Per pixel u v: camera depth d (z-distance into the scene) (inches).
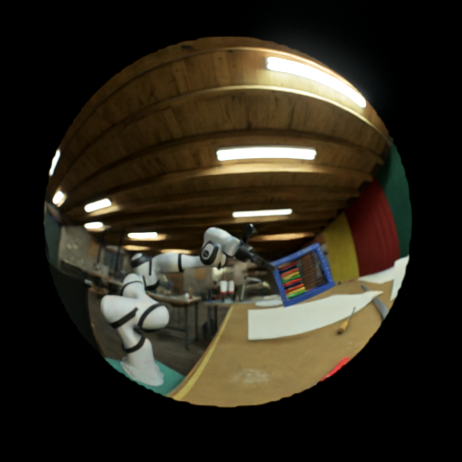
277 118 52.40
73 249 134.29
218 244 22.68
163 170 84.19
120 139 54.66
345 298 28.29
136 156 64.07
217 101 45.81
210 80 35.70
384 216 57.29
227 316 35.41
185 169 85.26
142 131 54.55
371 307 11.59
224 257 25.02
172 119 52.02
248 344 15.93
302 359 8.30
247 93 37.09
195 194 107.04
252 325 25.71
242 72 31.98
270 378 6.25
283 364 8.50
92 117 30.71
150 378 6.45
